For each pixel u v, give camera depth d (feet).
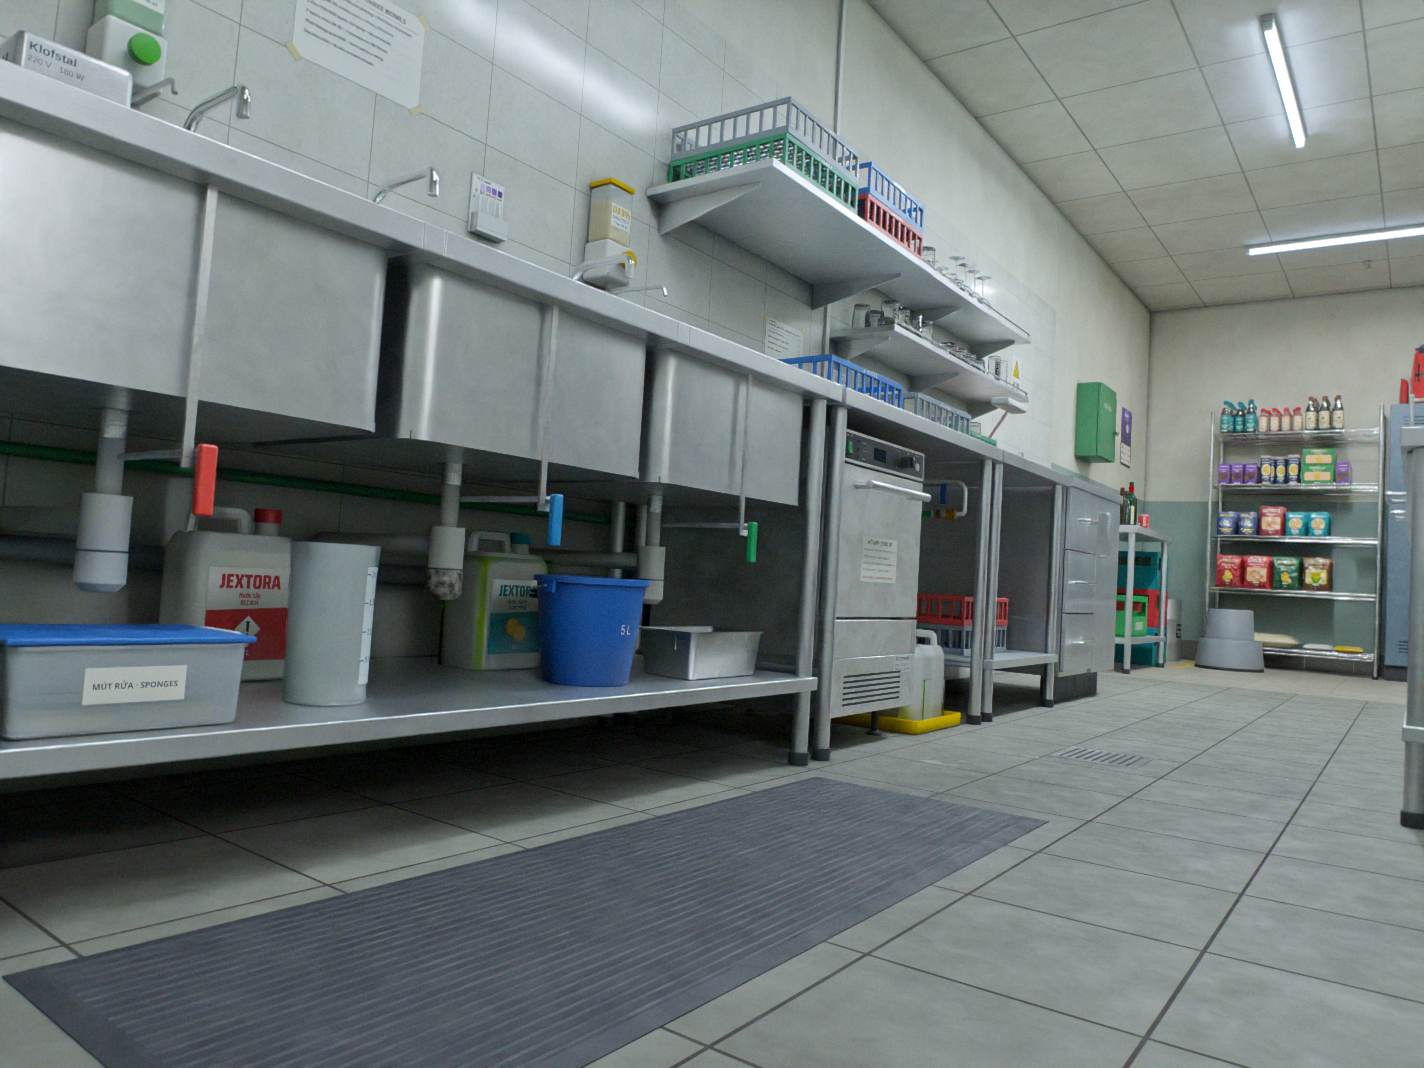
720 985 3.223
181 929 3.409
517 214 7.778
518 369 5.052
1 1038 2.562
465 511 7.420
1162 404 24.728
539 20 7.920
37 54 4.142
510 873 4.235
